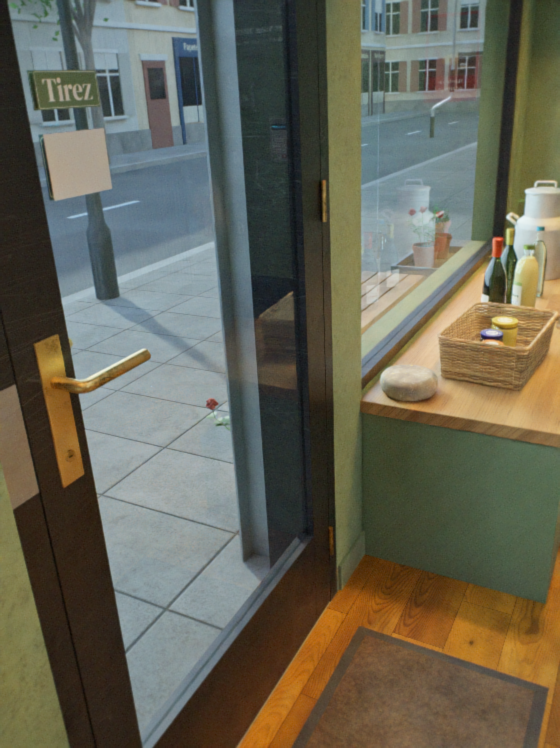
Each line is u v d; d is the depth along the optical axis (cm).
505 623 187.0
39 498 89.2
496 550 194.0
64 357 89.5
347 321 177.8
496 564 195.8
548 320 219.9
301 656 179.7
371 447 201.0
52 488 91.1
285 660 173.5
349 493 199.0
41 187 82.1
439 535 201.3
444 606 194.2
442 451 190.3
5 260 79.0
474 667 173.1
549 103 361.3
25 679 91.7
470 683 168.3
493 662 174.7
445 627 186.7
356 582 205.4
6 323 80.4
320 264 157.5
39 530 90.0
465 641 181.7
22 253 81.0
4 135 76.4
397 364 219.1
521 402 189.1
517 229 301.2
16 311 81.5
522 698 163.5
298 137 139.8
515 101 346.2
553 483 178.4
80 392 85.9
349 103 159.0
